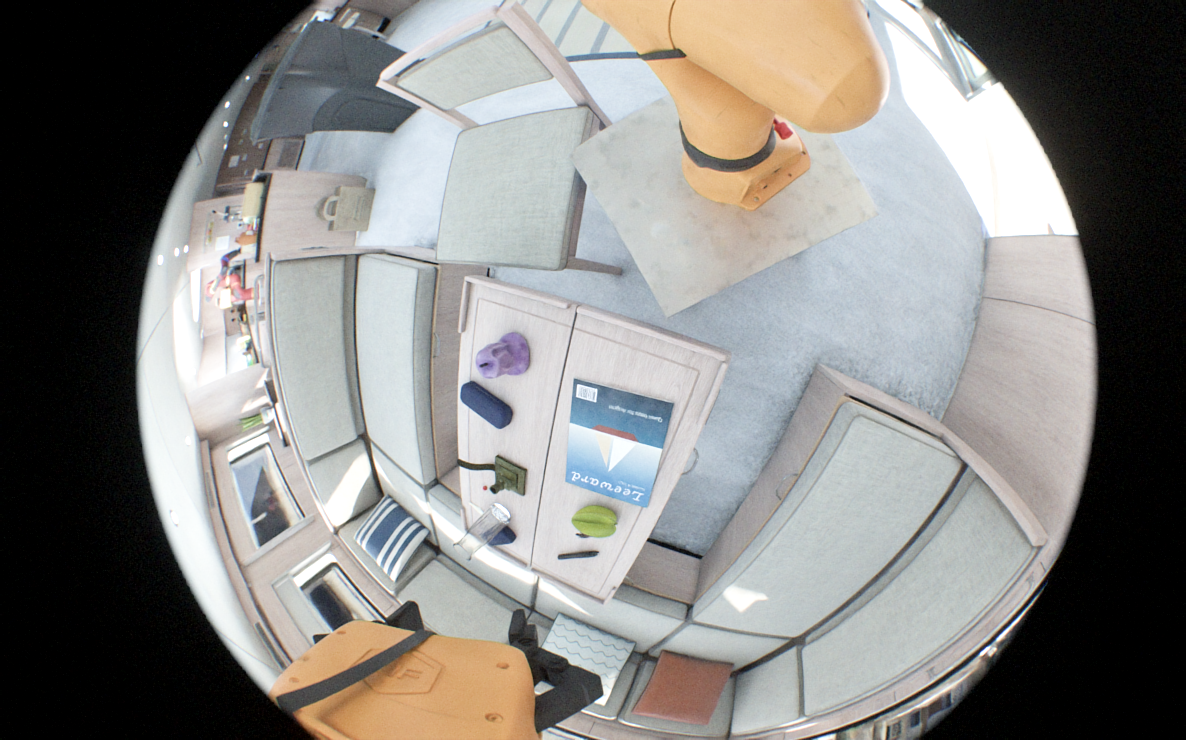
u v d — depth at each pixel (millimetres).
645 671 954
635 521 676
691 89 179
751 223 407
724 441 1094
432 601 1016
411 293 833
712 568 1000
